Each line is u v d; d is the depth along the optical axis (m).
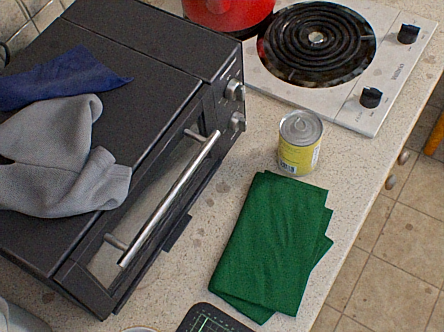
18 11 0.831
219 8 0.913
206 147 0.624
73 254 0.551
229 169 0.850
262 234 0.774
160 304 0.741
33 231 0.565
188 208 0.781
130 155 0.607
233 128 0.781
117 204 0.571
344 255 0.759
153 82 0.664
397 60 0.927
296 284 0.734
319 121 0.768
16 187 0.580
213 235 0.790
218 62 0.673
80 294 0.588
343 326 1.565
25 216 0.575
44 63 0.692
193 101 0.647
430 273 1.630
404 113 0.881
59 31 0.727
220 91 0.698
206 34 0.702
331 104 0.889
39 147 0.607
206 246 0.782
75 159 0.583
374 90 0.858
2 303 0.590
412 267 1.643
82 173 0.552
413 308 1.578
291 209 0.792
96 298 0.632
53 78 0.673
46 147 0.608
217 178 0.843
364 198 0.803
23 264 0.589
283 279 0.738
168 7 1.050
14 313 0.599
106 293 0.654
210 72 0.665
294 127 0.766
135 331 0.621
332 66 0.910
